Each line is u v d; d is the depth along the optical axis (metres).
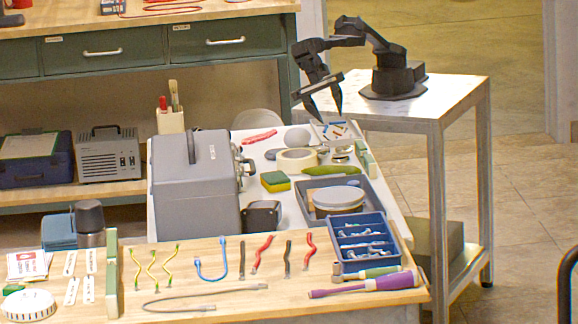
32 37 5.316
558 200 5.486
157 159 3.461
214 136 3.601
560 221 5.270
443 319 4.369
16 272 3.128
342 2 9.375
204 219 3.319
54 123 6.089
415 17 8.770
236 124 5.846
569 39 6.035
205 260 3.143
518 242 5.116
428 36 8.267
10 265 3.171
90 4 5.603
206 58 5.349
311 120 4.245
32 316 2.892
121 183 5.561
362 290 2.902
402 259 3.039
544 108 6.683
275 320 2.871
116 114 6.084
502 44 7.935
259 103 6.083
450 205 5.559
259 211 3.365
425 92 4.478
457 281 4.494
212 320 2.856
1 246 5.579
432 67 7.591
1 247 5.569
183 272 3.088
